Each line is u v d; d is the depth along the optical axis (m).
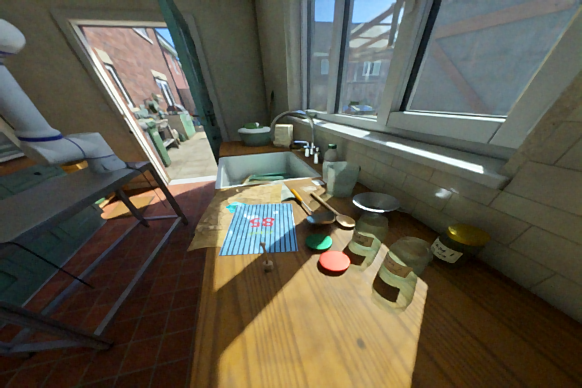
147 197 2.498
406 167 0.575
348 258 0.439
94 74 1.889
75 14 1.625
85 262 1.524
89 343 0.887
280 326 0.325
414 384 0.256
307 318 0.336
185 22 1.725
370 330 0.316
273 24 1.459
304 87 1.474
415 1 0.521
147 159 2.527
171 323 1.086
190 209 2.209
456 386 0.253
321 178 0.897
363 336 0.308
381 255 0.460
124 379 0.873
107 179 1.159
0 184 1.197
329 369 0.272
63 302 1.123
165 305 1.183
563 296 0.325
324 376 0.266
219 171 1.055
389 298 0.364
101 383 0.864
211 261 0.461
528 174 0.330
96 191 1.009
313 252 0.476
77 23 1.734
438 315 0.333
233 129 2.562
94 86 1.977
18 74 1.804
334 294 0.374
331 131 0.944
